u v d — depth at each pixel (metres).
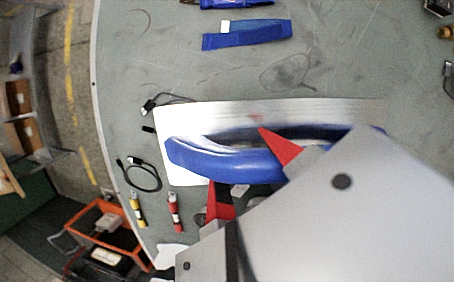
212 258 0.070
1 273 0.716
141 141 0.324
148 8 0.210
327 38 0.195
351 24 0.176
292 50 0.213
